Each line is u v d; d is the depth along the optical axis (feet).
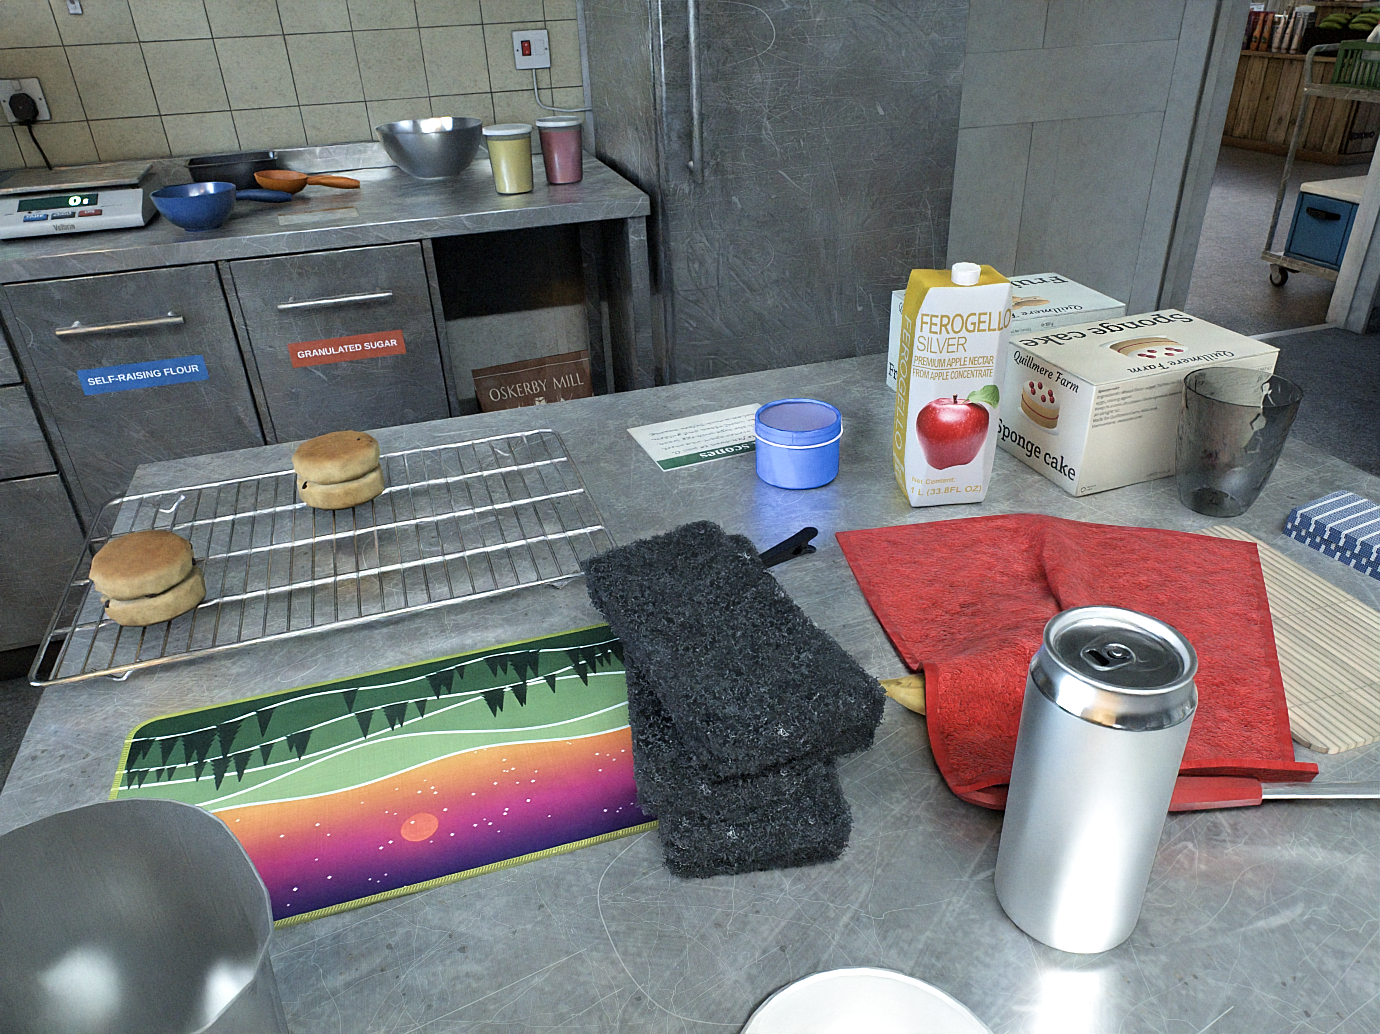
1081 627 1.394
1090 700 1.283
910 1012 1.385
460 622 2.333
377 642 2.275
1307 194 13.201
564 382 8.171
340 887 1.657
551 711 2.030
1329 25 20.743
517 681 2.119
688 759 1.623
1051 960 1.499
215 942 1.318
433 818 1.784
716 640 1.699
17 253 5.762
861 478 2.904
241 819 1.800
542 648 2.219
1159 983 1.460
